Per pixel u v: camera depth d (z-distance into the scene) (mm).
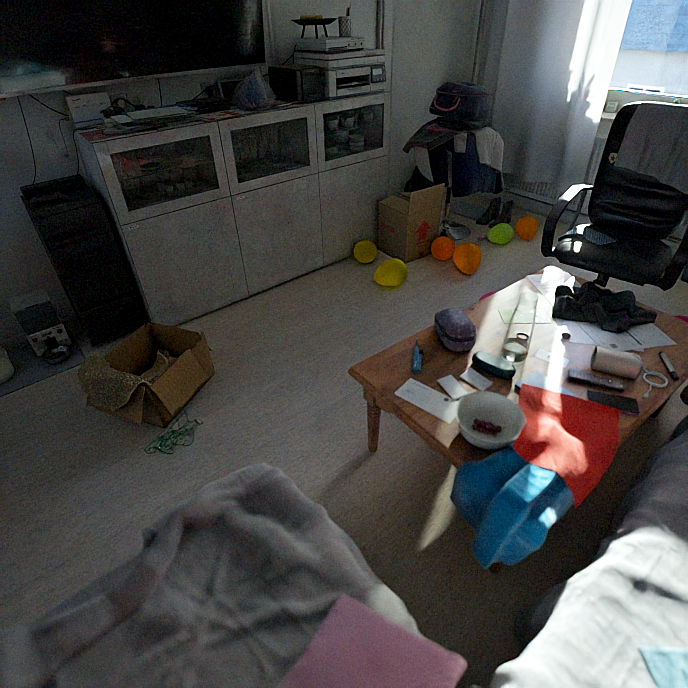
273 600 972
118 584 978
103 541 1542
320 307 2707
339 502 1646
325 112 2529
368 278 2976
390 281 2803
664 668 850
